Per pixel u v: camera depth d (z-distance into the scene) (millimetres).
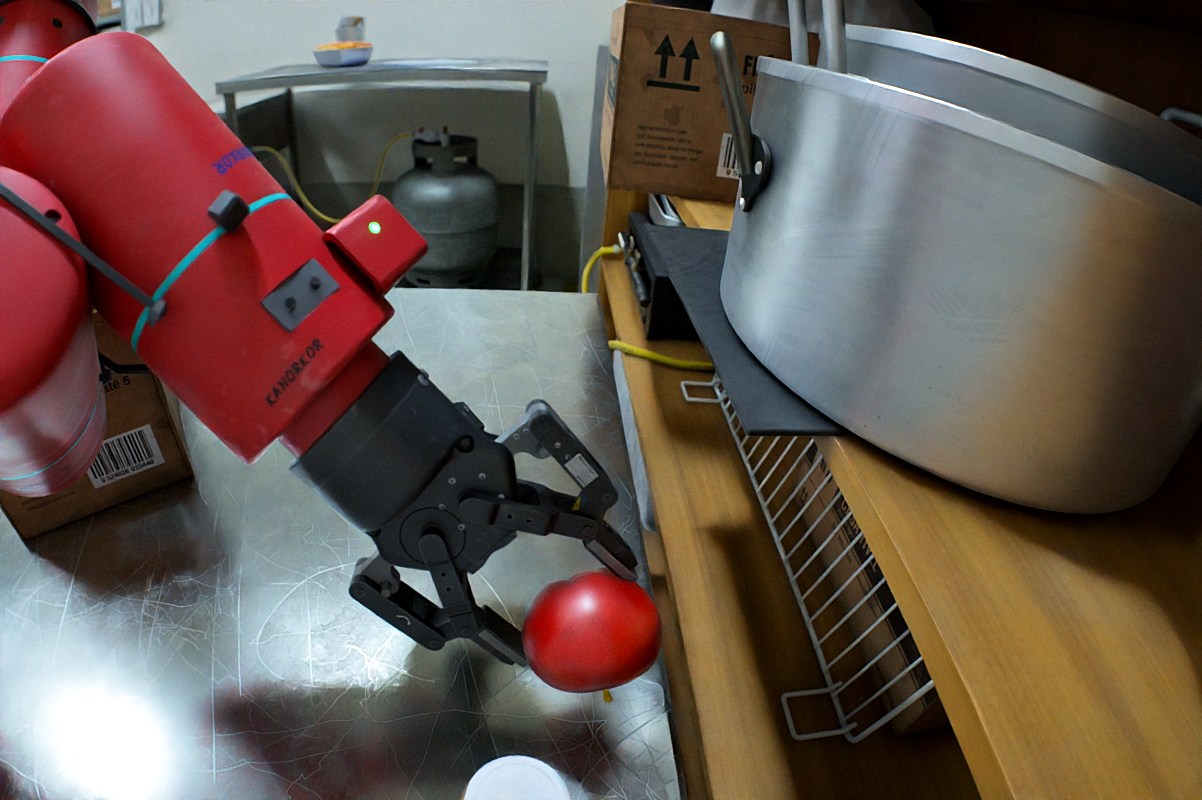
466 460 265
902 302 271
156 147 175
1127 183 179
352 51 1542
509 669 374
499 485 272
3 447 156
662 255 525
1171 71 375
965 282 244
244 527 442
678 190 714
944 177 232
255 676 338
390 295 804
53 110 151
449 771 310
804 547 766
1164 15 331
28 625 317
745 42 605
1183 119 310
